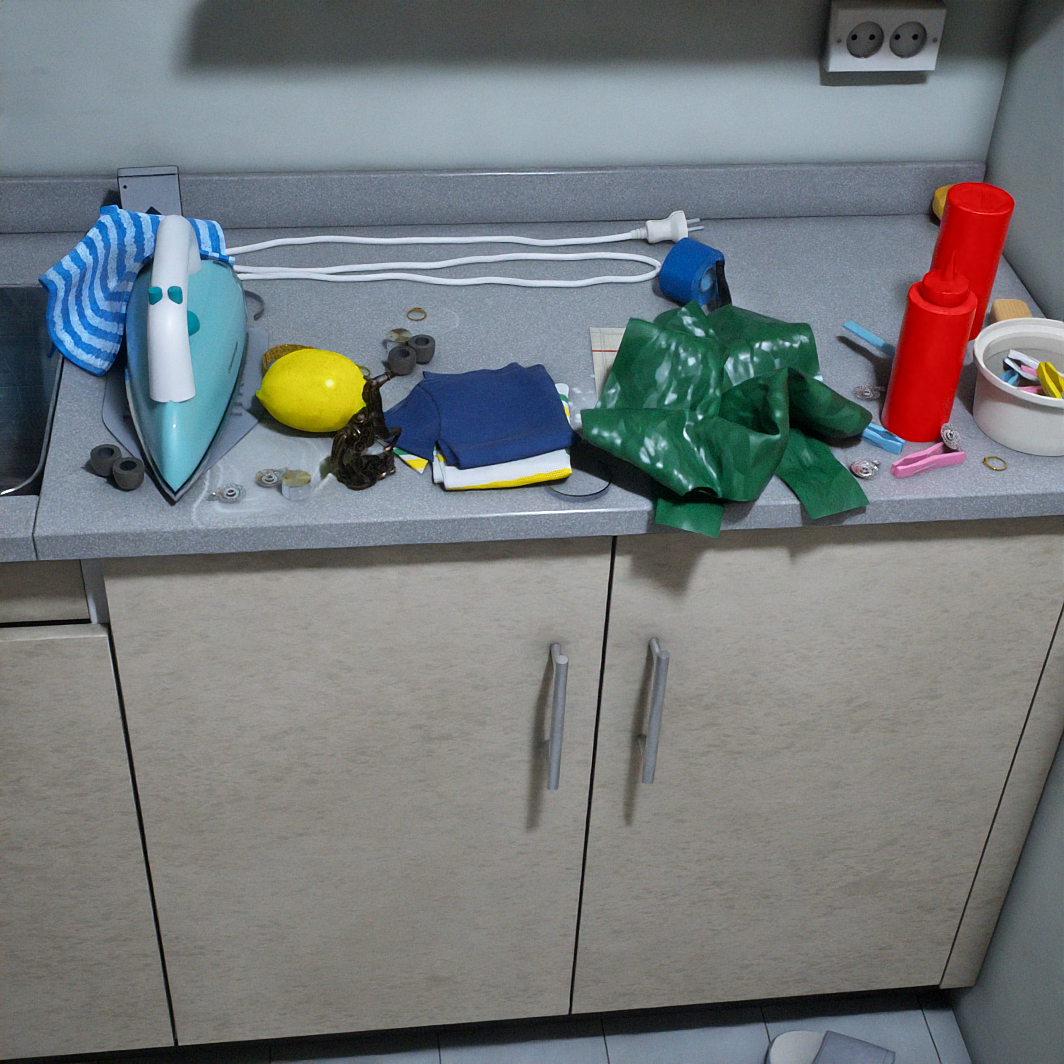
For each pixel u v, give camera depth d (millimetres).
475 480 1401
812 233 1794
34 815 1574
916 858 1784
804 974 1894
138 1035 1812
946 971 1925
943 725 1653
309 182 1723
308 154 1718
